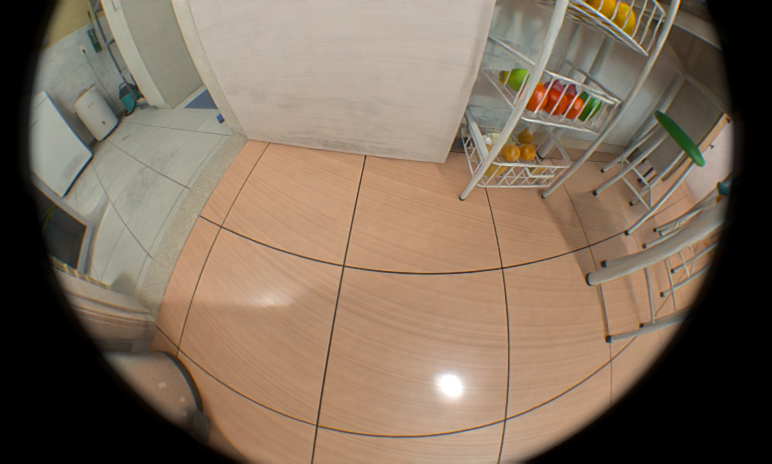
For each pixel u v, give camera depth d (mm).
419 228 457
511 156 502
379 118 513
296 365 186
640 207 338
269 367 166
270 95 501
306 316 279
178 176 514
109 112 689
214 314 221
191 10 289
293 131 605
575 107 272
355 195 531
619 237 296
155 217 356
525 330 216
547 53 191
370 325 277
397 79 420
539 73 216
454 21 303
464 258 387
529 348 176
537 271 323
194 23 342
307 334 247
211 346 153
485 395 116
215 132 734
